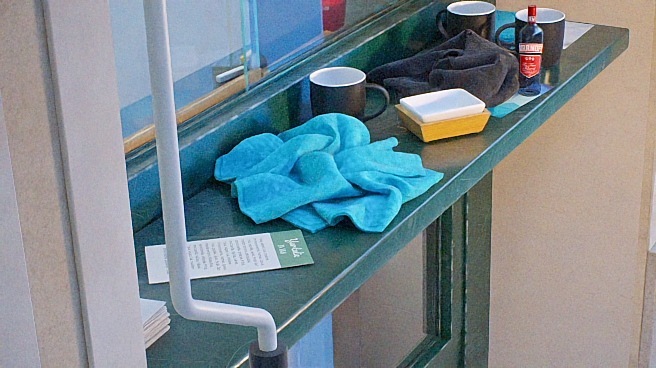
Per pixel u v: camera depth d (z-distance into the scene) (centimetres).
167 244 83.9
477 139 199.3
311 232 170.8
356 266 162.9
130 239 110.4
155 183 175.0
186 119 187.0
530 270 289.4
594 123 267.7
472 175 191.7
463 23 232.0
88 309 107.1
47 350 104.4
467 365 292.9
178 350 144.3
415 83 217.4
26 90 96.7
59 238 103.2
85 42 100.6
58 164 101.4
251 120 193.6
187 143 180.5
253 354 96.8
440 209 183.4
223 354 143.2
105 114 104.4
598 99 265.2
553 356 295.0
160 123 80.2
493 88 211.2
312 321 155.1
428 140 198.1
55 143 100.7
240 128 191.3
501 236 290.0
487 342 301.8
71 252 104.8
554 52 228.1
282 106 200.8
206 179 185.8
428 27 242.5
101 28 101.9
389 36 228.9
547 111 216.0
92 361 109.1
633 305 279.2
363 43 220.8
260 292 156.2
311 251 165.8
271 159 185.6
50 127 99.8
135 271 111.9
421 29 240.0
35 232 100.5
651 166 264.7
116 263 109.3
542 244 285.3
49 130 99.8
